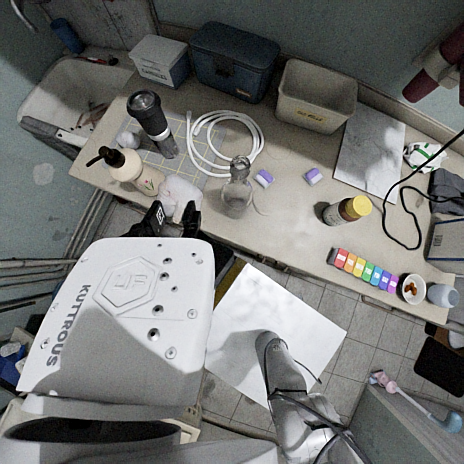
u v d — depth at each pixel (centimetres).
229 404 111.2
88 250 11.5
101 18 48.1
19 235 75.2
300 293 123.6
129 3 41.8
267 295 54.7
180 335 7.9
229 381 50.5
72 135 52.8
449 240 36.2
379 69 38.1
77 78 66.2
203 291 9.8
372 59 36.8
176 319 8.4
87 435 7.8
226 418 109.6
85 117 72.7
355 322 120.9
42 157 73.3
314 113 38.9
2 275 72.2
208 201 41.7
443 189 41.3
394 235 41.3
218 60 36.8
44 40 53.9
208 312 9.7
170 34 48.1
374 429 92.6
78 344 7.1
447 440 75.5
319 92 44.0
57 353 6.8
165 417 6.2
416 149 41.6
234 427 108.3
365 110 46.1
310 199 42.3
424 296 37.2
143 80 47.1
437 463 64.7
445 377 113.0
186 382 6.9
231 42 35.8
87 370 6.4
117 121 44.8
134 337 7.6
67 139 52.6
